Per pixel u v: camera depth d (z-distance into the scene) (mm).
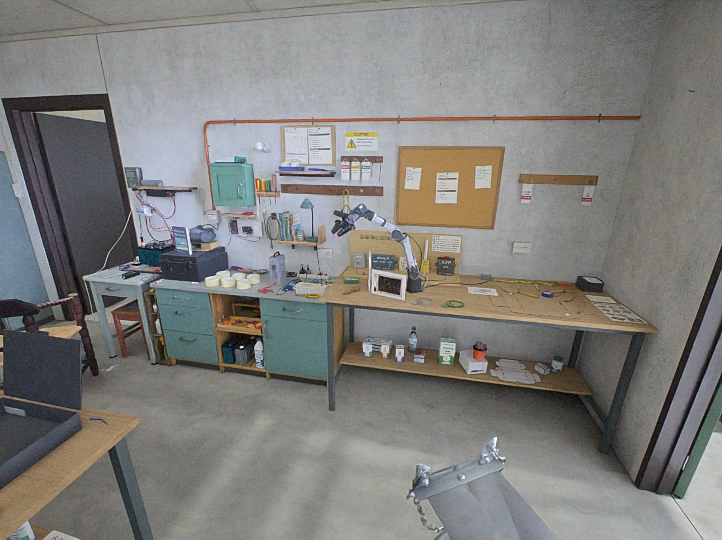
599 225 2158
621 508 1604
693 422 1538
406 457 1882
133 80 2498
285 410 2232
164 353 2704
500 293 2070
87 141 3426
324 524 1518
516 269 2353
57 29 2471
